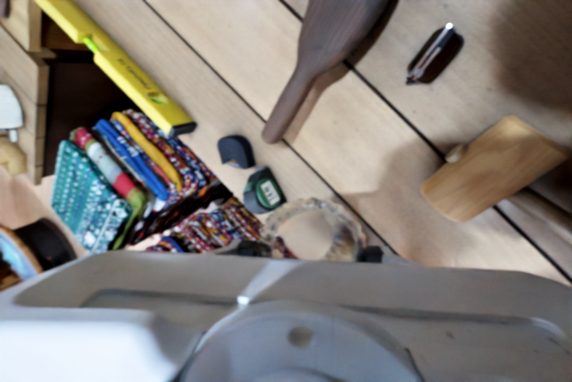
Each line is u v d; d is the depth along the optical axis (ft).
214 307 0.300
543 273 1.052
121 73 1.512
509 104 0.899
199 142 1.658
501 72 0.877
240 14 1.212
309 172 1.374
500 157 0.801
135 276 0.353
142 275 0.355
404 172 1.150
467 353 0.225
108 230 3.378
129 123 3.410
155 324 0.215
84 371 0.206
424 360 0.216
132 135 3.426
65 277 0.328
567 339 0.244
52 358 0.207
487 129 0.954
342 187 1.319
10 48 2.650
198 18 1.321
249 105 1.391
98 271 0.362
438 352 0.225
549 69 0.822
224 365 0.223
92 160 3.142
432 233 1.198
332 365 0.212
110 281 0.339
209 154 1.659
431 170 1.096
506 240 1.067
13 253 11.001
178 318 0.280
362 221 1.343
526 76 0.853
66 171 3.361
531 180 0.817
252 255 0.544
